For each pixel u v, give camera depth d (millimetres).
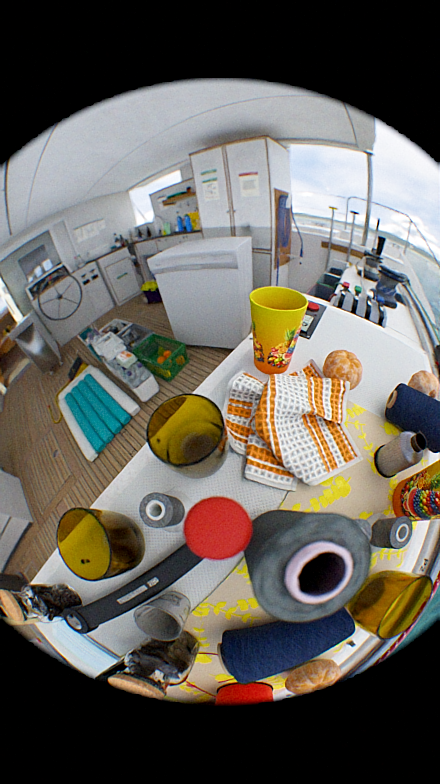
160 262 1002
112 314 2502
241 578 135
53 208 1005
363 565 50
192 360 1587
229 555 75
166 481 217
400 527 96
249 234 1393
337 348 331
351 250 1262
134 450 1130
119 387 1495
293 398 216
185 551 143
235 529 84
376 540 113
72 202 1211
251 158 702
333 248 1375
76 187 828
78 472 1038
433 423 146
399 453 144
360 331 362
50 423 1334
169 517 146
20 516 650
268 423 208
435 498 79
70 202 1168
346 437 217
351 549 59
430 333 351
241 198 1106
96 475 1026
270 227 1230
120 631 72
